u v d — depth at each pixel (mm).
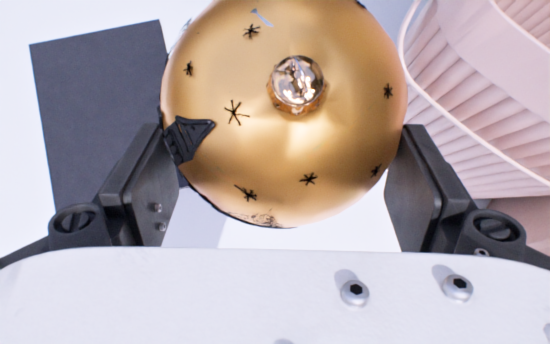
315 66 81
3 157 462
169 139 109
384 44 100
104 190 93
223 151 96
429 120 306
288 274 56
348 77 91
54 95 469
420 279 55
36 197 456
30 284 56
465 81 242
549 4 358
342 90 91
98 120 466
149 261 59
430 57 251
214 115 94
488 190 350
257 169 95
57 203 446
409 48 284
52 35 494
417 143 107
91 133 463
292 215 106
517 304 51
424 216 96
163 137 120
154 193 112
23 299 54
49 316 52
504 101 232
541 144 242
